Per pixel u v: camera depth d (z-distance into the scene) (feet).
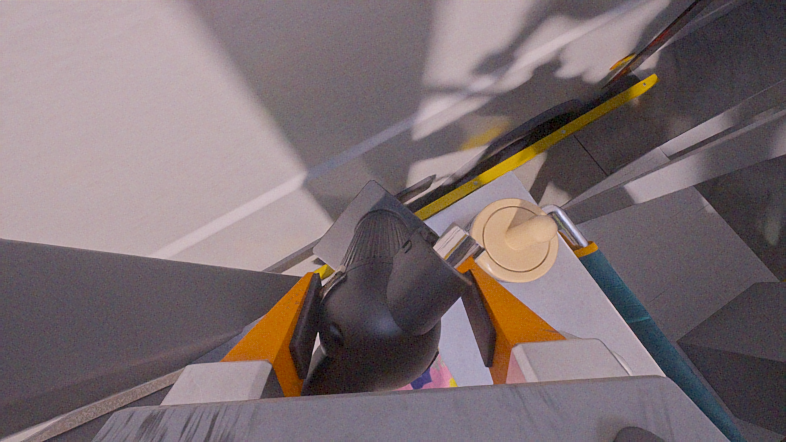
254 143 1.294
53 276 0.561
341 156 1.802
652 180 1.733
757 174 4.012
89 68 0.729
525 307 0.244
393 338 0.245
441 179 3.657
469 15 1.312
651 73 4.417
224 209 1.639
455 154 3.009
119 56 0.741
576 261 1.140
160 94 0.881
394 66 1.344
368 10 1.011
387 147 1.977
